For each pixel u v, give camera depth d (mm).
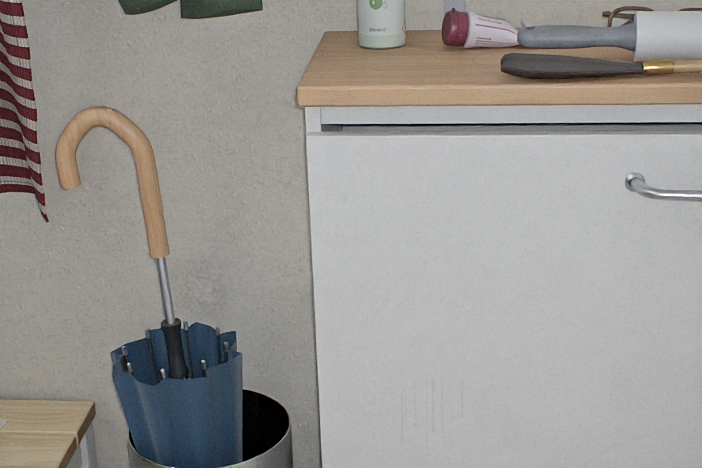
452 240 1370
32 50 1585
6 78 1517
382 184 1354
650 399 1418
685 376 1404
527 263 1372
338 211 1369
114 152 1625
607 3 1502
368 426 1462
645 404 1421
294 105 1581
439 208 1358
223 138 1605
